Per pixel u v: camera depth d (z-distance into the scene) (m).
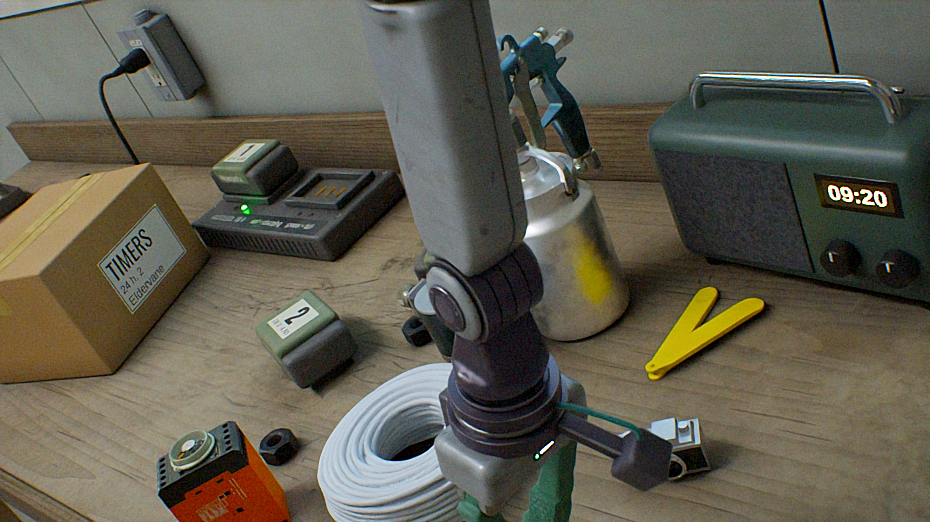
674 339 0.876
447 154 0.445
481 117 0.439
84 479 1.090
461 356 0.545
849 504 0.677
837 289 0.851
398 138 0.473
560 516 0.652
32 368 1.310
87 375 1.276
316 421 1.003
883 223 0.749
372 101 1.362
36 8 1.777
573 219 0.874
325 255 1.259
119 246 1.283
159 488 0.846
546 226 0.872
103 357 1.243
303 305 1.074
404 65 0.433
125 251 1.291
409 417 0.880
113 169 1.947
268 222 1.339
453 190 0.457
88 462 1.115
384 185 1.305
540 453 0.577
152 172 1.345
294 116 1.483
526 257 0.508
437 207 0.478
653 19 0.993
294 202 1.337
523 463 0.569
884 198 0.732
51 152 2.136
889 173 0.716
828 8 0.873
